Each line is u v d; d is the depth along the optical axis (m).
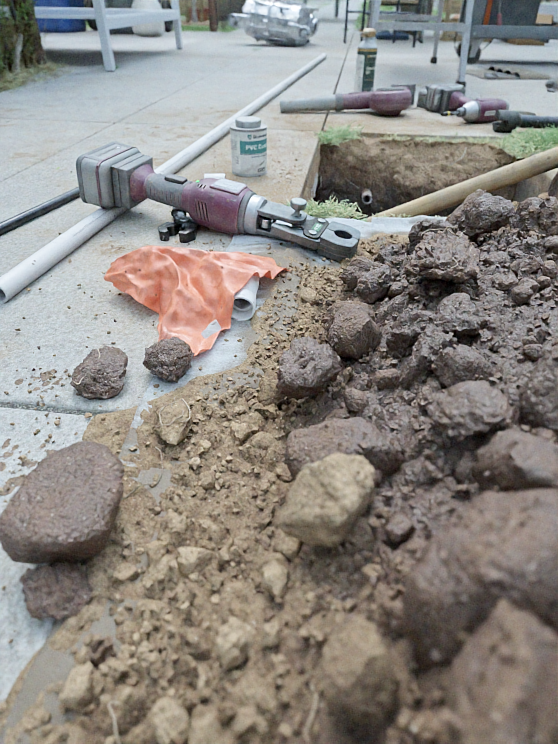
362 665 0.185
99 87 1.983
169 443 0.400
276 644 0.244
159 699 0.256
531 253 0.530
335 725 0.206
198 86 2.033
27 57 2.117
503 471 0.236
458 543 0.193
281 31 3.517
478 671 0.148
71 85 2.016
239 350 0.531
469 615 0.179
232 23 3.587
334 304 0.523
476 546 0.183
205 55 3.036
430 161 1.384
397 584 0.249
